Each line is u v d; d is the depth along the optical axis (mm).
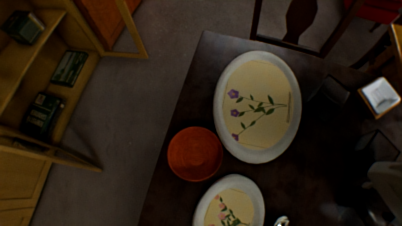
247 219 407
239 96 517
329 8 1677
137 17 1682
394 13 1289
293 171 449
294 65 558
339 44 1504
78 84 1342
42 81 1294
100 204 1117
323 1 1716
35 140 974
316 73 546
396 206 297
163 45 1540
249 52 556
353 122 485
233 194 429
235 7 1679
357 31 1563
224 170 459
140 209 1105
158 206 433
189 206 431
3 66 892
